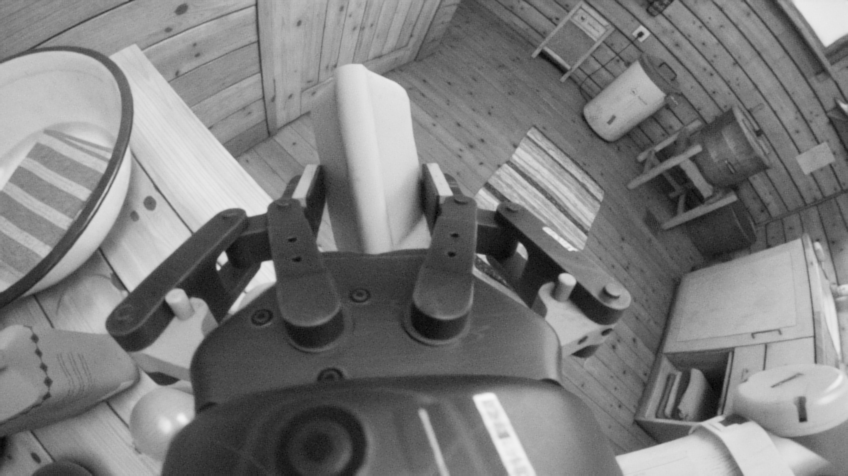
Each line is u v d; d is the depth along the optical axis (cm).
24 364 10.3
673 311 158.2
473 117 156.8
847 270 99.4
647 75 145.7
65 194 23.7
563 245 9.5
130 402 22.1
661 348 145.8
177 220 30.4
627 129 179.9
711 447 12.1
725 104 154.3
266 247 10.2
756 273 115.5
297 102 111.2
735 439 11.3
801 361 70.9
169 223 29.9
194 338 6.2
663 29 151.2
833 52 91.4
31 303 20.4
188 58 58.4
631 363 136.5
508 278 11.2
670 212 200.2
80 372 15.1
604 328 7.7
